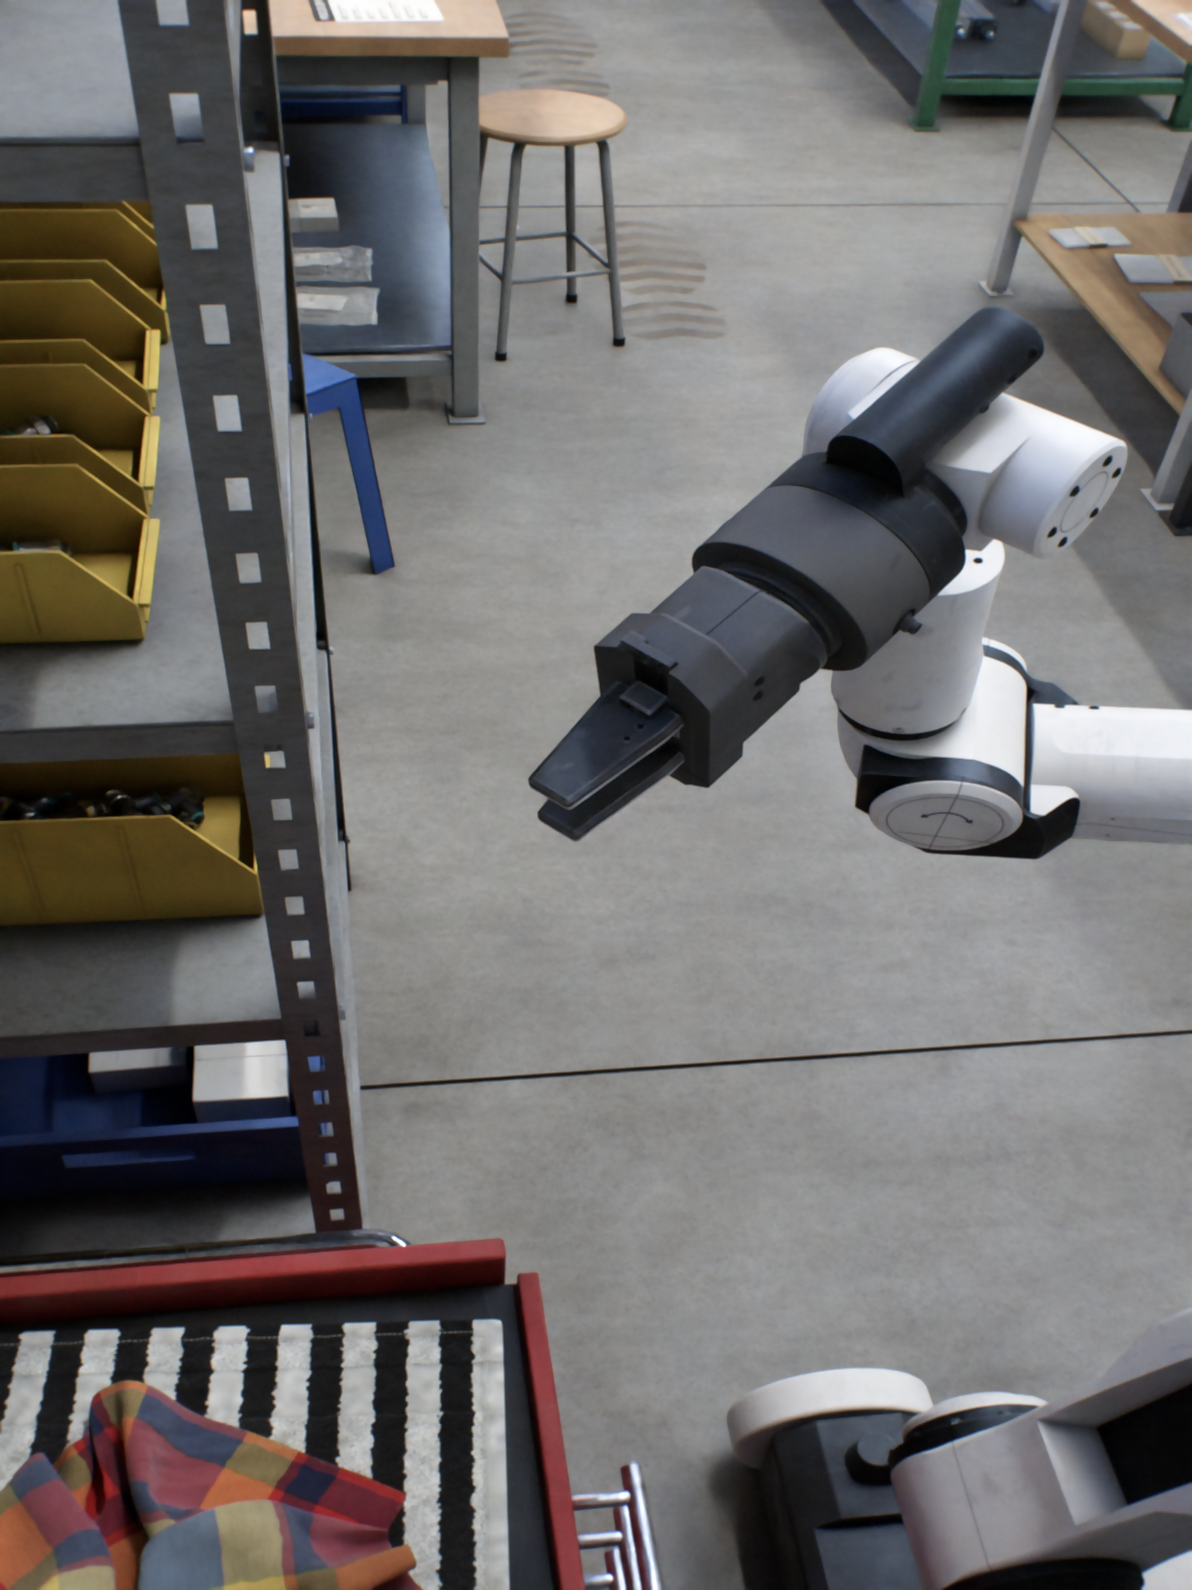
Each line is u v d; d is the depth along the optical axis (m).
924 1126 2.149
